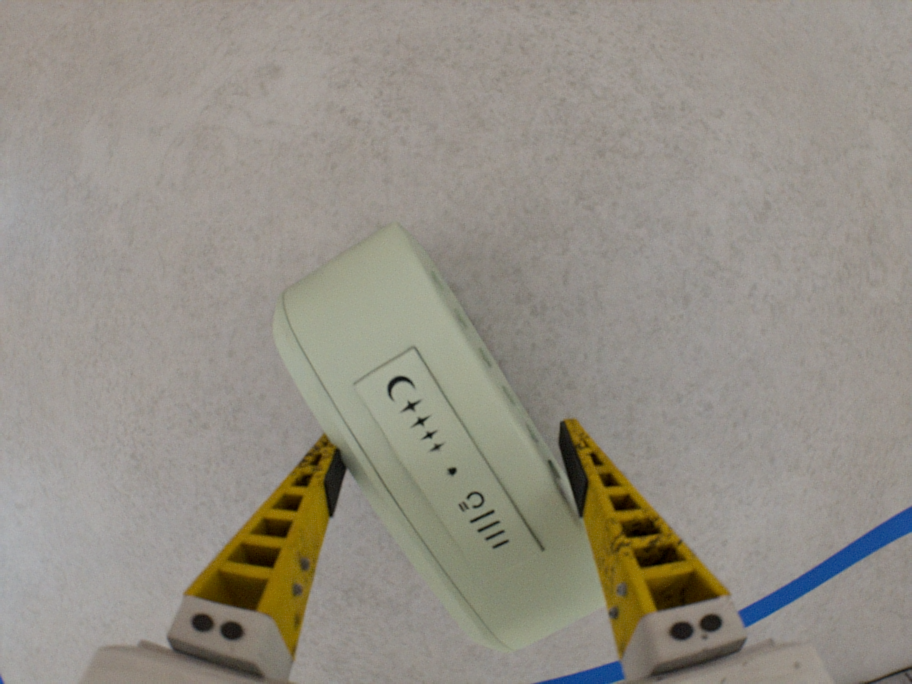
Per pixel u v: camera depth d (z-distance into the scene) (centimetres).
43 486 22.1
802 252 19.3
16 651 22.4
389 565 20.4
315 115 20.9
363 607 20.5
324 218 20.8
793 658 5.0
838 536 18.8
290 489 11.0
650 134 19.9
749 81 19.5
